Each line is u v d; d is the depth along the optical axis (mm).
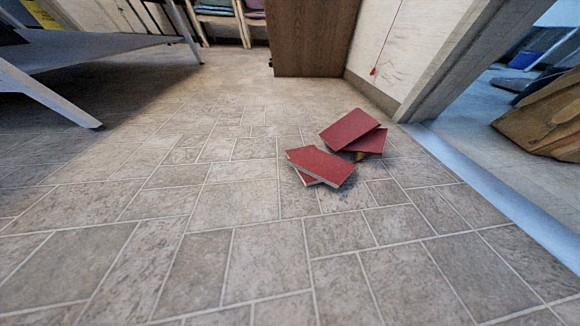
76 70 1068
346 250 315
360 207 391
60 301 238
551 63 2154
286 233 333
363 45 953
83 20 1748
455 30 455
